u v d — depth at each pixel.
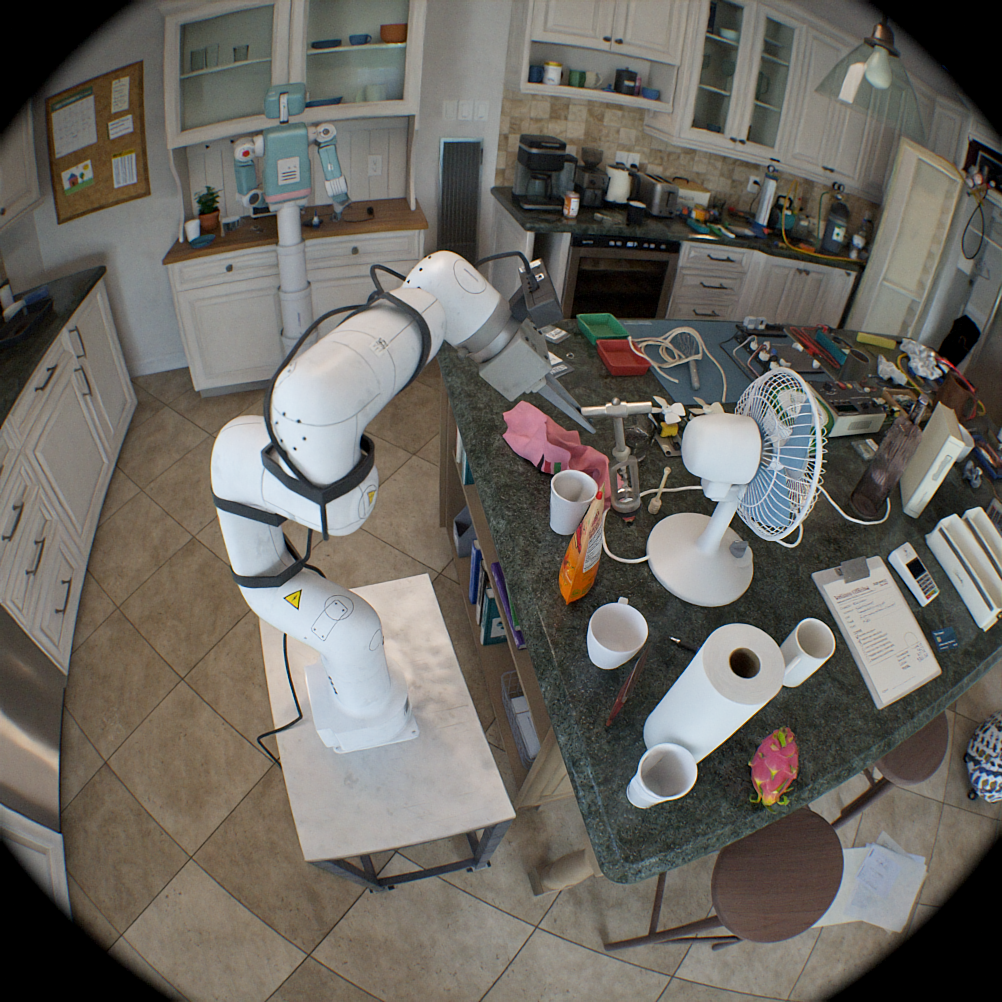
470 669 1.769
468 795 0.694
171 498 2.160
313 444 0.400
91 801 1.186
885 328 2.835
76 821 1.112
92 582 1.796
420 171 2.493
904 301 2.660
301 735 0.730
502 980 1.029
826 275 2.685
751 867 0.783
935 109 2.097
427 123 2.307
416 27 1.703
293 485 0.429
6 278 1.689
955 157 2.138
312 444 0.400
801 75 2.020
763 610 0.909
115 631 1.668
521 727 1.483
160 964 0.845
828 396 1.312
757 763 0.653
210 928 1.003
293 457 0.411
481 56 2.088
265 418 0.405
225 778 1.382
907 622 0.883
